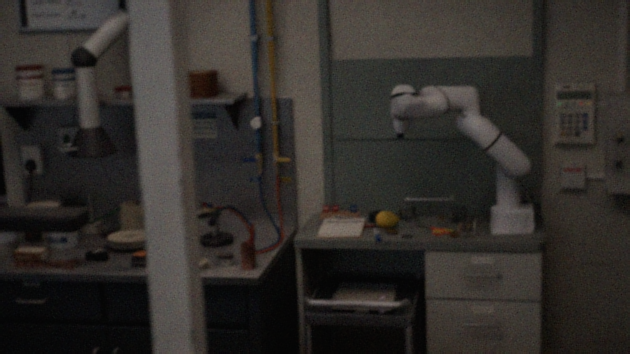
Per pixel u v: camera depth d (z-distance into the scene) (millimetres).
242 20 3693
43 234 3749
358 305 3258
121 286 3355
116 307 3375
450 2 3546
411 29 3590
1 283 3433
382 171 3701
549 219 3647
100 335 3408
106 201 3926
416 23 3583
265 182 3793
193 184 1399
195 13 3719
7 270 3401
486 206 3660
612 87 3509
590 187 3596
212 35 3725
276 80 3718
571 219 3633
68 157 3915
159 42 1315
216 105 3763
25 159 3912
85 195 3937
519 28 3523
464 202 3671
